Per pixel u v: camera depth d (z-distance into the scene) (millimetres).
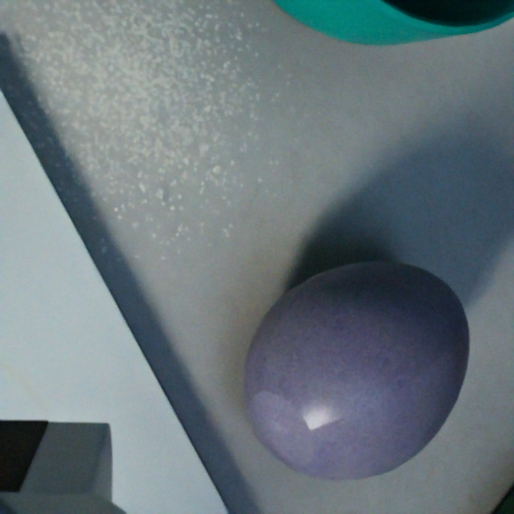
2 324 313
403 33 331
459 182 417
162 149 354
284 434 322
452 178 415
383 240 396
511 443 417
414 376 320
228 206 364
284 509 364
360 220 391
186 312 353
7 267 316
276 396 321
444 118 416
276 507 362
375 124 399
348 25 334
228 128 367
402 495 389
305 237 379
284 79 381
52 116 336
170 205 353
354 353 316
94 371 326
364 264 345
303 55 386
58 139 336
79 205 337
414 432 324
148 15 356
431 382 324
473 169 421
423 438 330
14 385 313
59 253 324
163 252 350
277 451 328
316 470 327
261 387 325
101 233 340
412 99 409
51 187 325
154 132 353
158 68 356
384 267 343
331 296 327
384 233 396
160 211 351
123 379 330
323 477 333
